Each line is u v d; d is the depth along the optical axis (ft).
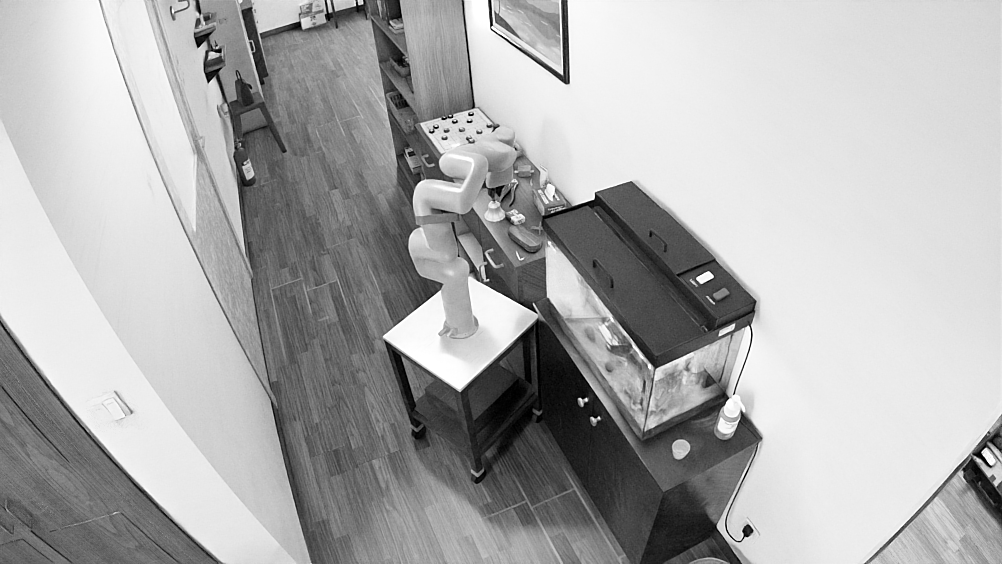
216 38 14.034
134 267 4.404
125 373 3.789
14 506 4.004
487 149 6.374
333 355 9.853
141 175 5.310
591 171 7.224
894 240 3.341
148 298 4.560
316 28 22.509
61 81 3.453
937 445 3.334
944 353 3.144
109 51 4.862
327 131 15.589
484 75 9.559
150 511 4.696
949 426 3.201
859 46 3.065
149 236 5.098
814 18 3.311
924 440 3.452
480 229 8.236
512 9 7.566
